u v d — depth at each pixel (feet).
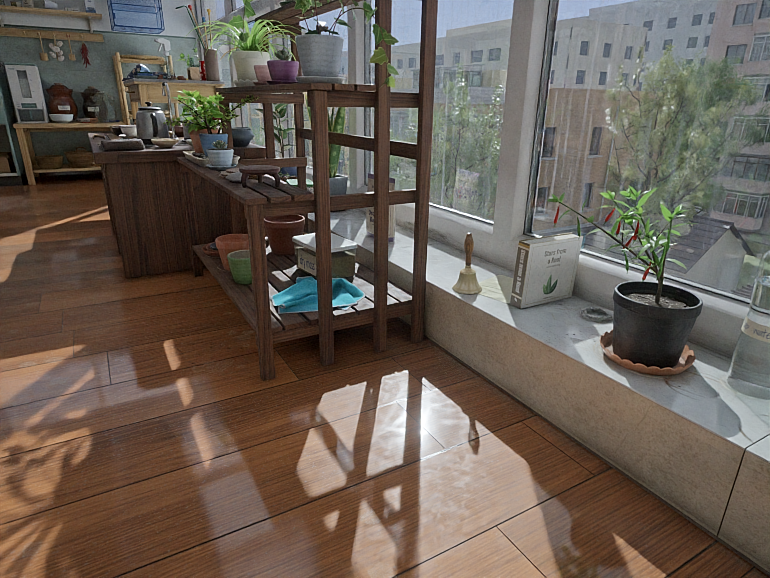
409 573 2.491
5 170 12.768
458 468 3.211
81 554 2.564
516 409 3.839
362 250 5.905
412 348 4.762
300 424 3.620
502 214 5.100
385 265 4.408
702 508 2.763
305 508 2.876
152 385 4.078
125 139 6.062
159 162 6.210
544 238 4.148
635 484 3.101
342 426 3.605
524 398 3.877
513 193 4.916
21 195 11.710
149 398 3.901
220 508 2.866
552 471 3.198
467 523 2.792
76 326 5.102
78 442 3.393
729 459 2.590
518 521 2.812
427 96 4.092
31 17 13.399
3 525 2.729
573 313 4.098
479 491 3.024
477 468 3.214
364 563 2.540
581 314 4.035
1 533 2.679
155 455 3.282
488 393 4.045
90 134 8.545
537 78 4.522
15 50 13.446
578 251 4.270
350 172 7.941
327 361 4.420
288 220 6.318
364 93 3.894
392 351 4.698
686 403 2.883
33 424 3.570
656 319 3.058
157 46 15.011
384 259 4.383
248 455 3.296
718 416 2.767
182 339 4.864
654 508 2.918
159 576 2.453
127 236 6.291
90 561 2.526
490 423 3.667
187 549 2.604
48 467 3.161
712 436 2.648
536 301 4.219
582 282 4.374
